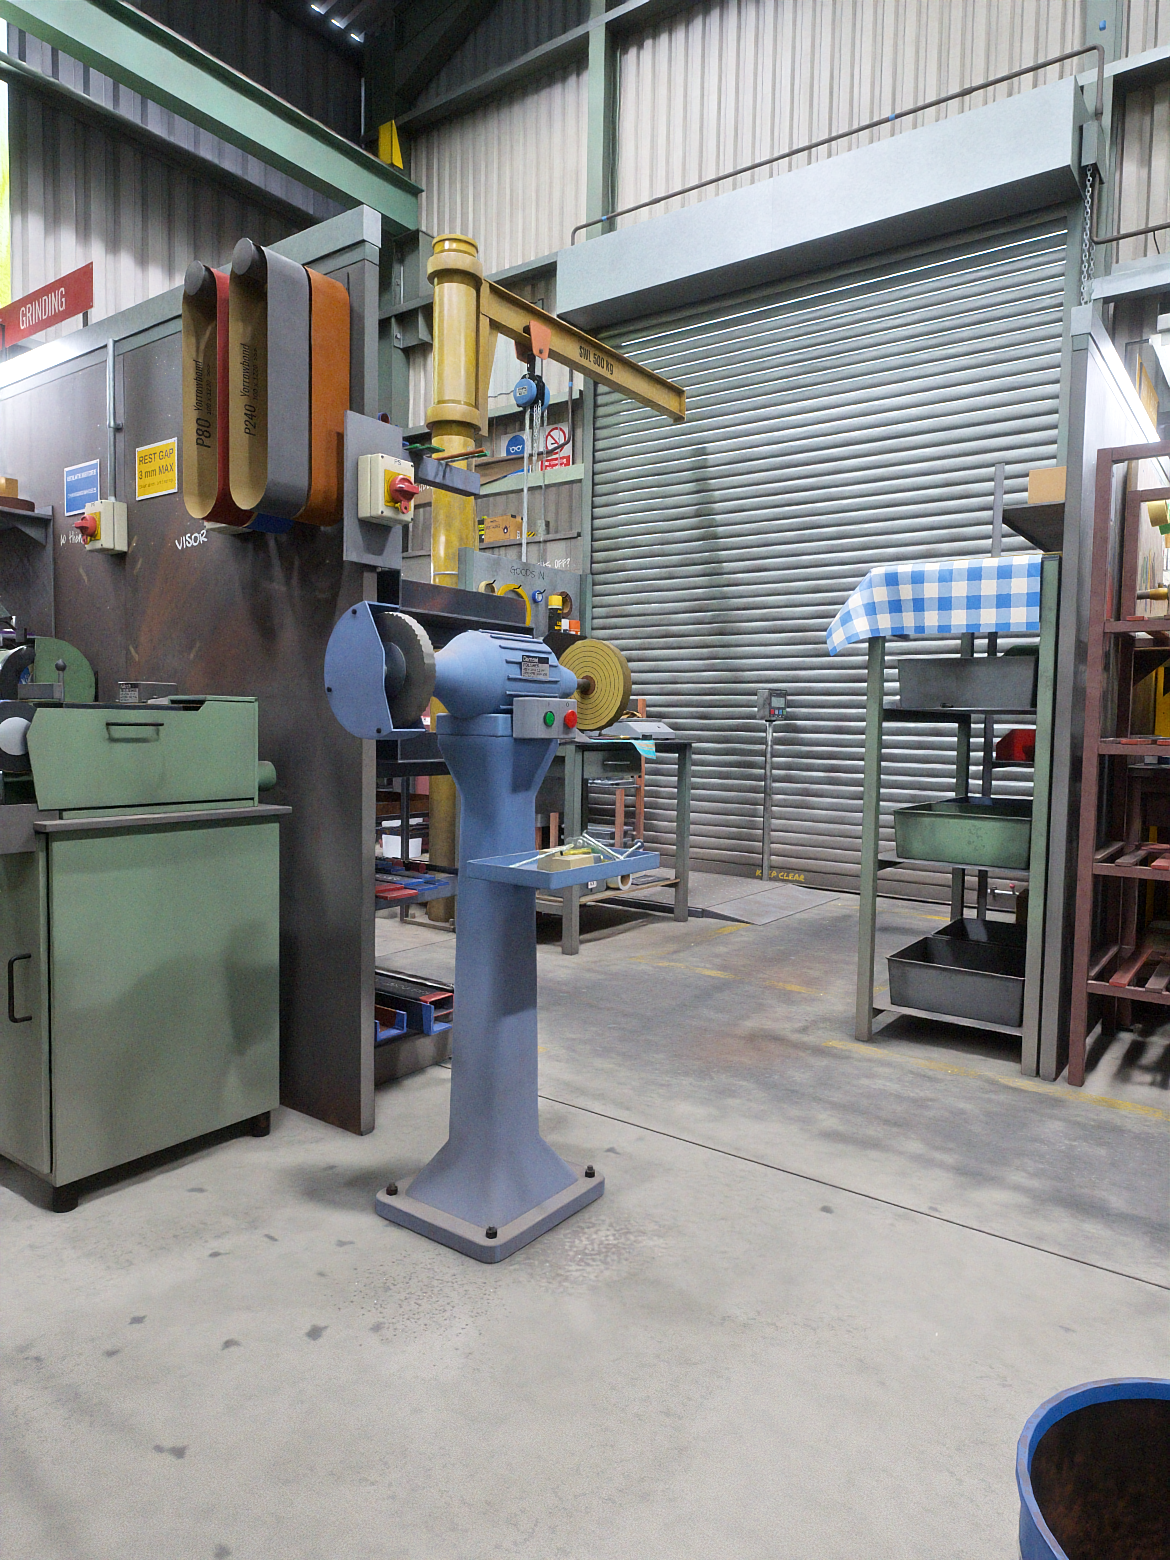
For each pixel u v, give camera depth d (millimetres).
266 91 6588
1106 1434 740
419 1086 2567
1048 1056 2685
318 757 2290
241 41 7385
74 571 2926
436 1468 1258
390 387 8037
